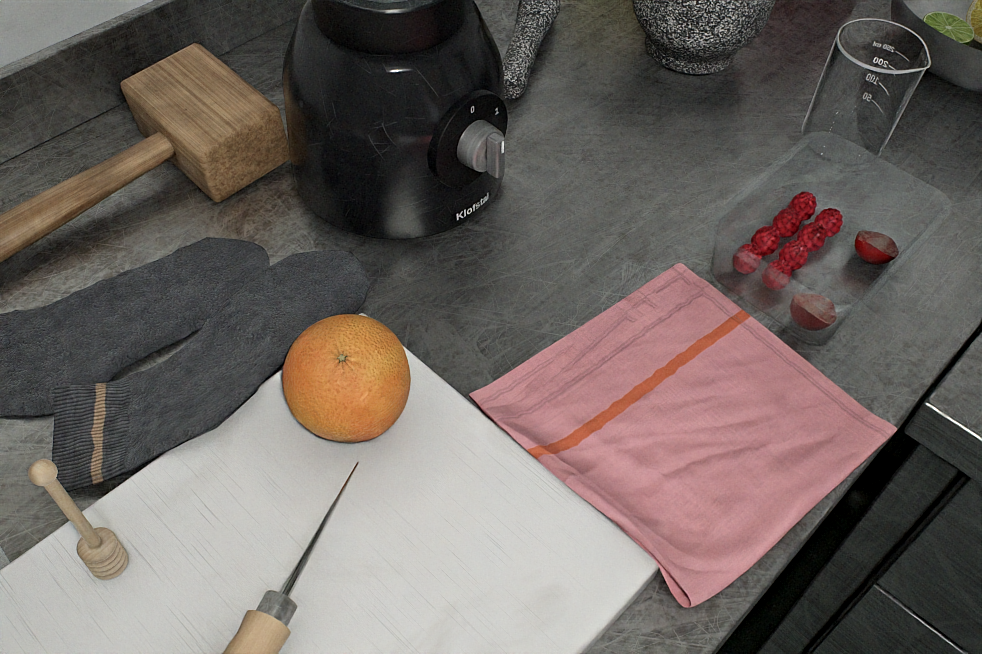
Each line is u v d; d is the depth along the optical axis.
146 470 0.548
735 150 0.778
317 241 0.695
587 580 0.515
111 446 0.569
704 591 0.514
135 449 0.562
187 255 0.670
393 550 0.522
